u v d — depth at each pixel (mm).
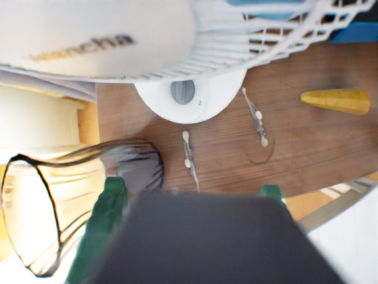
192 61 79
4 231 1444
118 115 296
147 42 52
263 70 263
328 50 246
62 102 998
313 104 242
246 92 267
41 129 823
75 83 410
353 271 232
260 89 264
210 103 257
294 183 259
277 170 263
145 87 269
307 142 255
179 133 282
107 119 299
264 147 265
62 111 994
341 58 243
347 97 220
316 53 250
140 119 291
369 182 252
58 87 473
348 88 242
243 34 56
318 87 251
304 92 254
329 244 241
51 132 894
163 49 57
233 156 272
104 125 300
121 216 104
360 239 231
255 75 265
